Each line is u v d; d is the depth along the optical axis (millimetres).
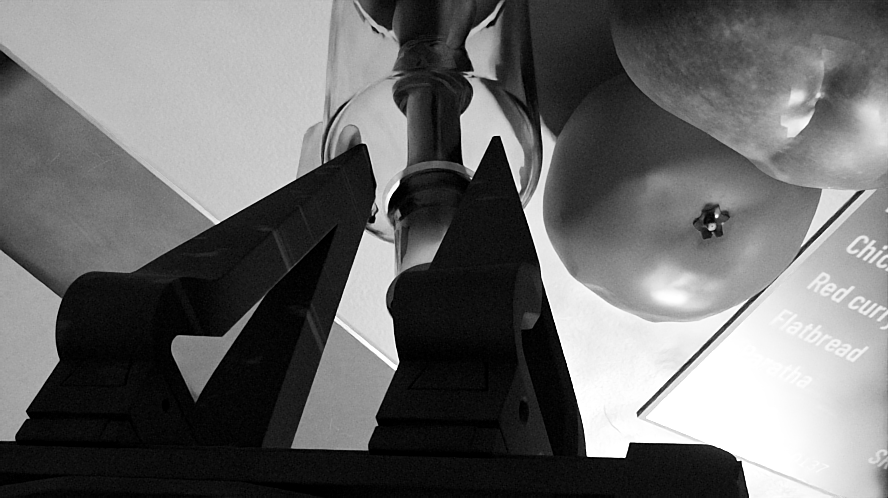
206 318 270
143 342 258
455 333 237
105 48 402
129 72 407
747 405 495
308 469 230
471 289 238
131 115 416
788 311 467
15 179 793
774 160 340
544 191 406
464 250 263
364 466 228
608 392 492
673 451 214
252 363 297
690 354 481
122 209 808
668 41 326
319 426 922
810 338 475
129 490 217
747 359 481
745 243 388
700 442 507
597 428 503
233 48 402
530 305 245
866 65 310
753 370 484
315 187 301
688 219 384
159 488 215
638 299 397
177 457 240
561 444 267
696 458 212
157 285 260
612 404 495
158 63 405
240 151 425
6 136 775
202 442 270
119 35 399
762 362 482
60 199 803
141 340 258
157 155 425
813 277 458
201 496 212
